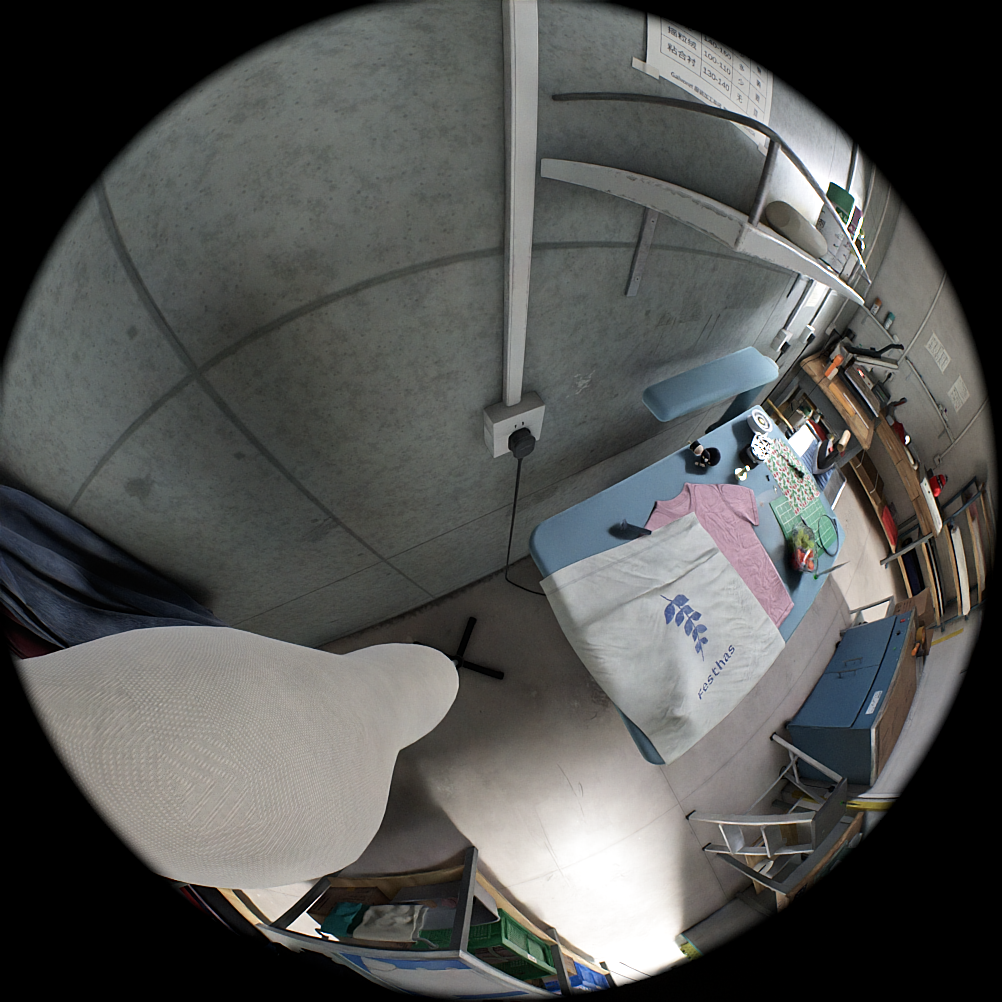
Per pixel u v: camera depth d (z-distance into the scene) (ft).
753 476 2.126
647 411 2.328
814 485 2.062
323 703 0.360
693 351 1.819
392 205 0.536
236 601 1.766
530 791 3.065
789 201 0.629
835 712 1.828
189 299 0.423
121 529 0.709
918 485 2.265
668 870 1.788
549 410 1.702
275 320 0.645
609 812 2.757
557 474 2.545
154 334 0.409
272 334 0.674
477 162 0.497
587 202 0.695
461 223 0.660
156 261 0.267
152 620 0.822
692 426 3.343
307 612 2.599
